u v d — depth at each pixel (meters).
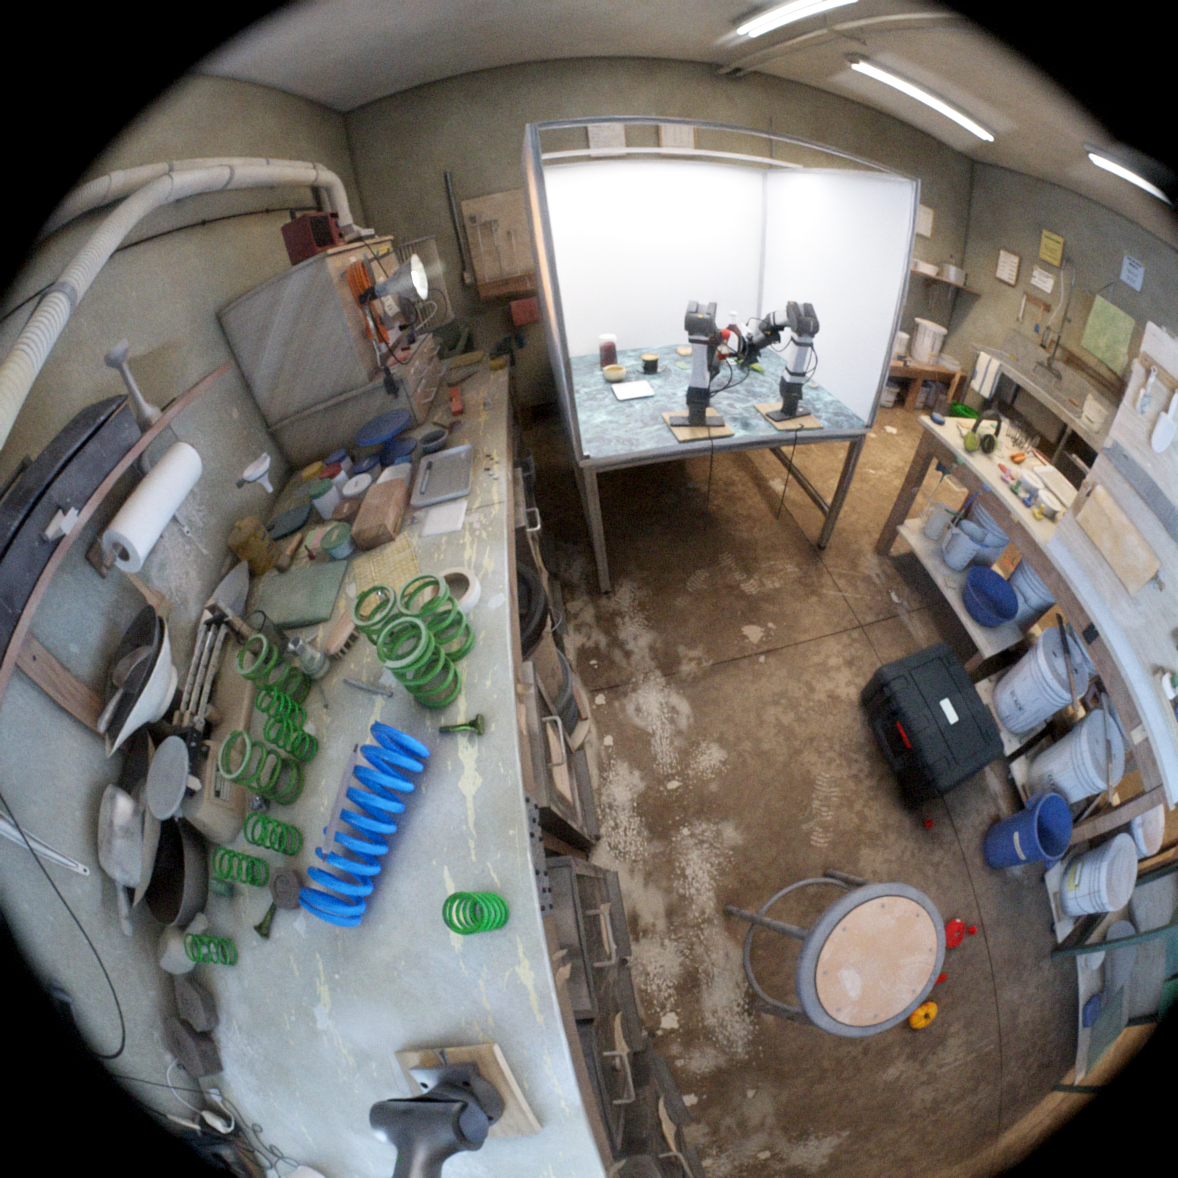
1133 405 0.383
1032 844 0.745
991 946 0.755
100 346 0.260
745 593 1.840
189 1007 0.193
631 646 1.723
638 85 1.127
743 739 1.442
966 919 0.865
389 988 0.343
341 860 0.382
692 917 1.086
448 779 0.532
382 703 0.610
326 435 1.112
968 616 1.398
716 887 1.138
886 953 0.523
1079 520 0.665
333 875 0.419
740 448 1.409
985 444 1.196
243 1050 0.198
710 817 1.285
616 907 0.936
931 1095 0.411
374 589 0.585
